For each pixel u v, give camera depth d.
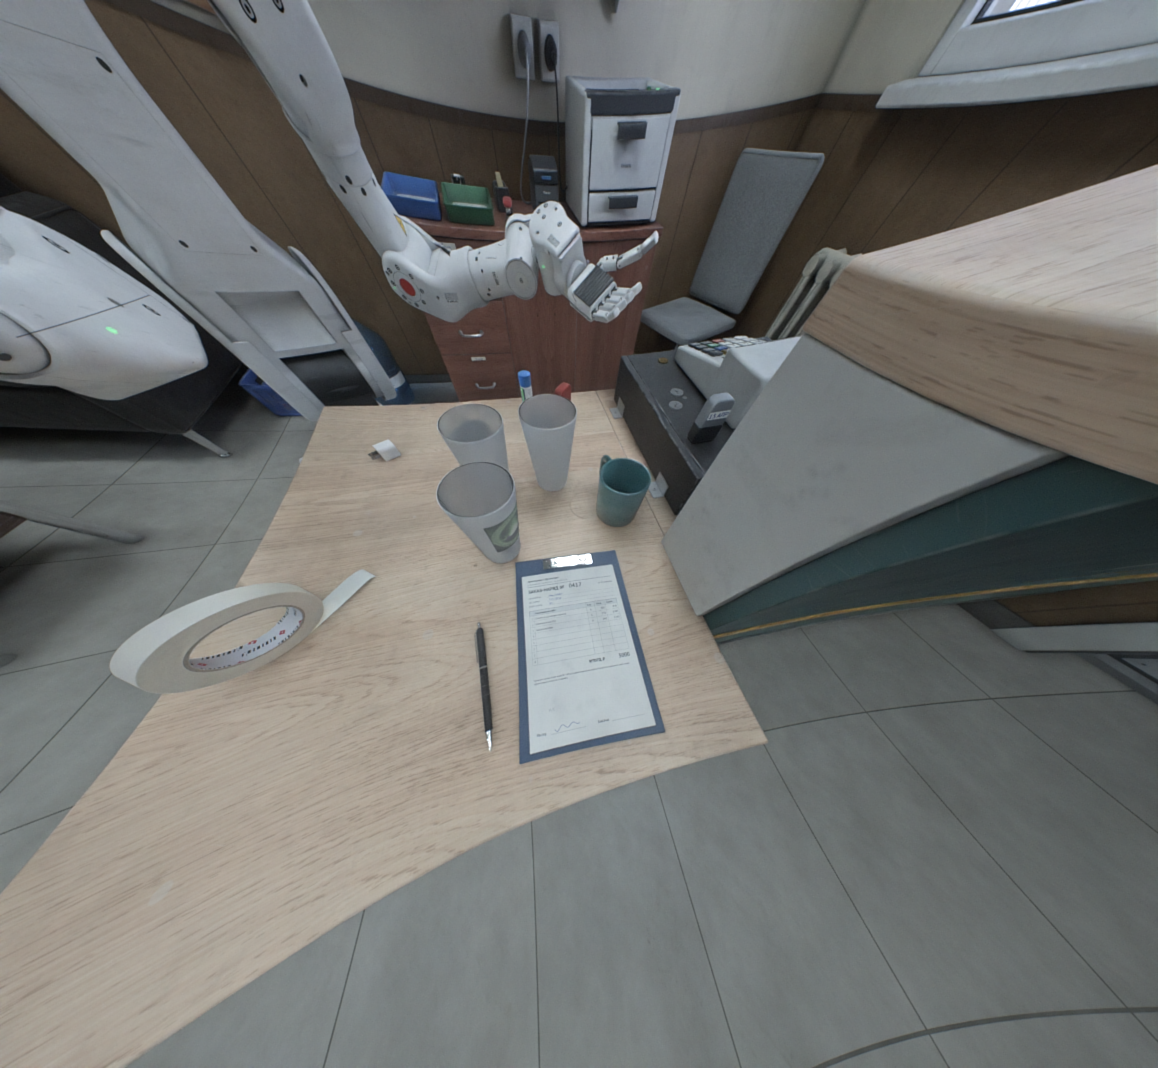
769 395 0.221
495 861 0.783
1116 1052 0.777
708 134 1.476
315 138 0.537
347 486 0.486
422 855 0.262
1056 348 0.126
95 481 1.407
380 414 0.599
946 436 0.147
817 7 1.385
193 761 0.299
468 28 1.202
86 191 1.377
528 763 0.291
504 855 0.787
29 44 0.425
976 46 1.181
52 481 1.397
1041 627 1.105
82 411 1.290
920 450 0.154
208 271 0.528
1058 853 0.896
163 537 1.271
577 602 0.379
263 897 0.258
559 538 0.443
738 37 1.355
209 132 1.283
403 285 0.676
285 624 0.342
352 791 0.282
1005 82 1.077
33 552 1.229
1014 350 0.132
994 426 0.138
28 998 0.252
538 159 1.253
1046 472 0.137
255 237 0.532
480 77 1.252
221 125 1.274
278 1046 0.701
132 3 1.162
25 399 1.254
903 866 0.841
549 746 0.294
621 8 1.246
